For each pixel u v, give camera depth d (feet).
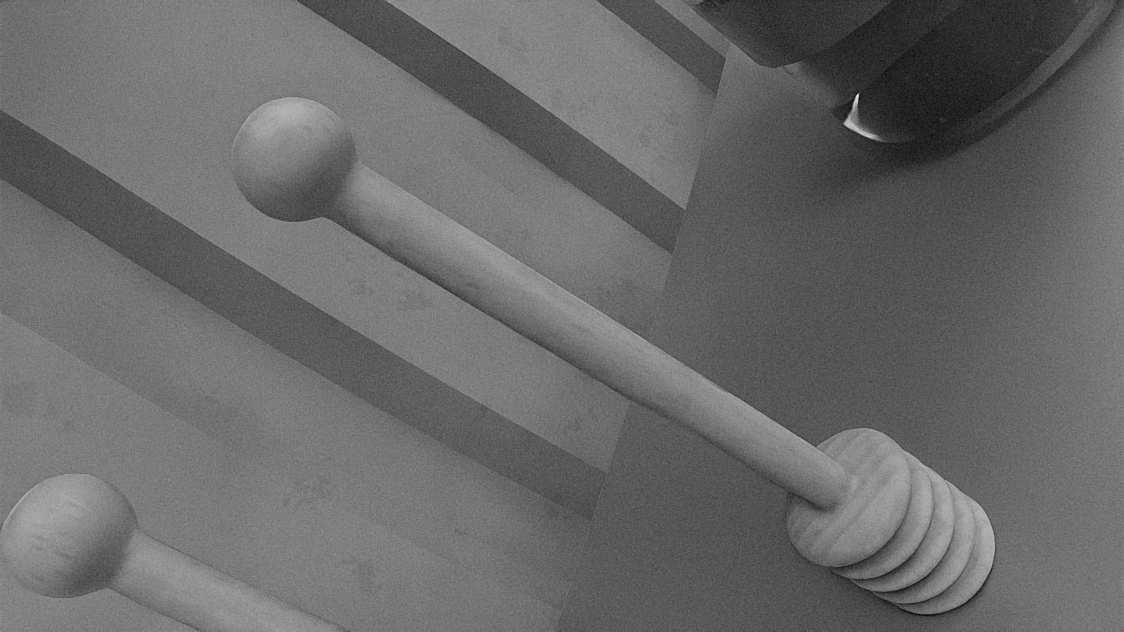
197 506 0.735
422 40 1.217
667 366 0.234
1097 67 0.359
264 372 0.906
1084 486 0.249
